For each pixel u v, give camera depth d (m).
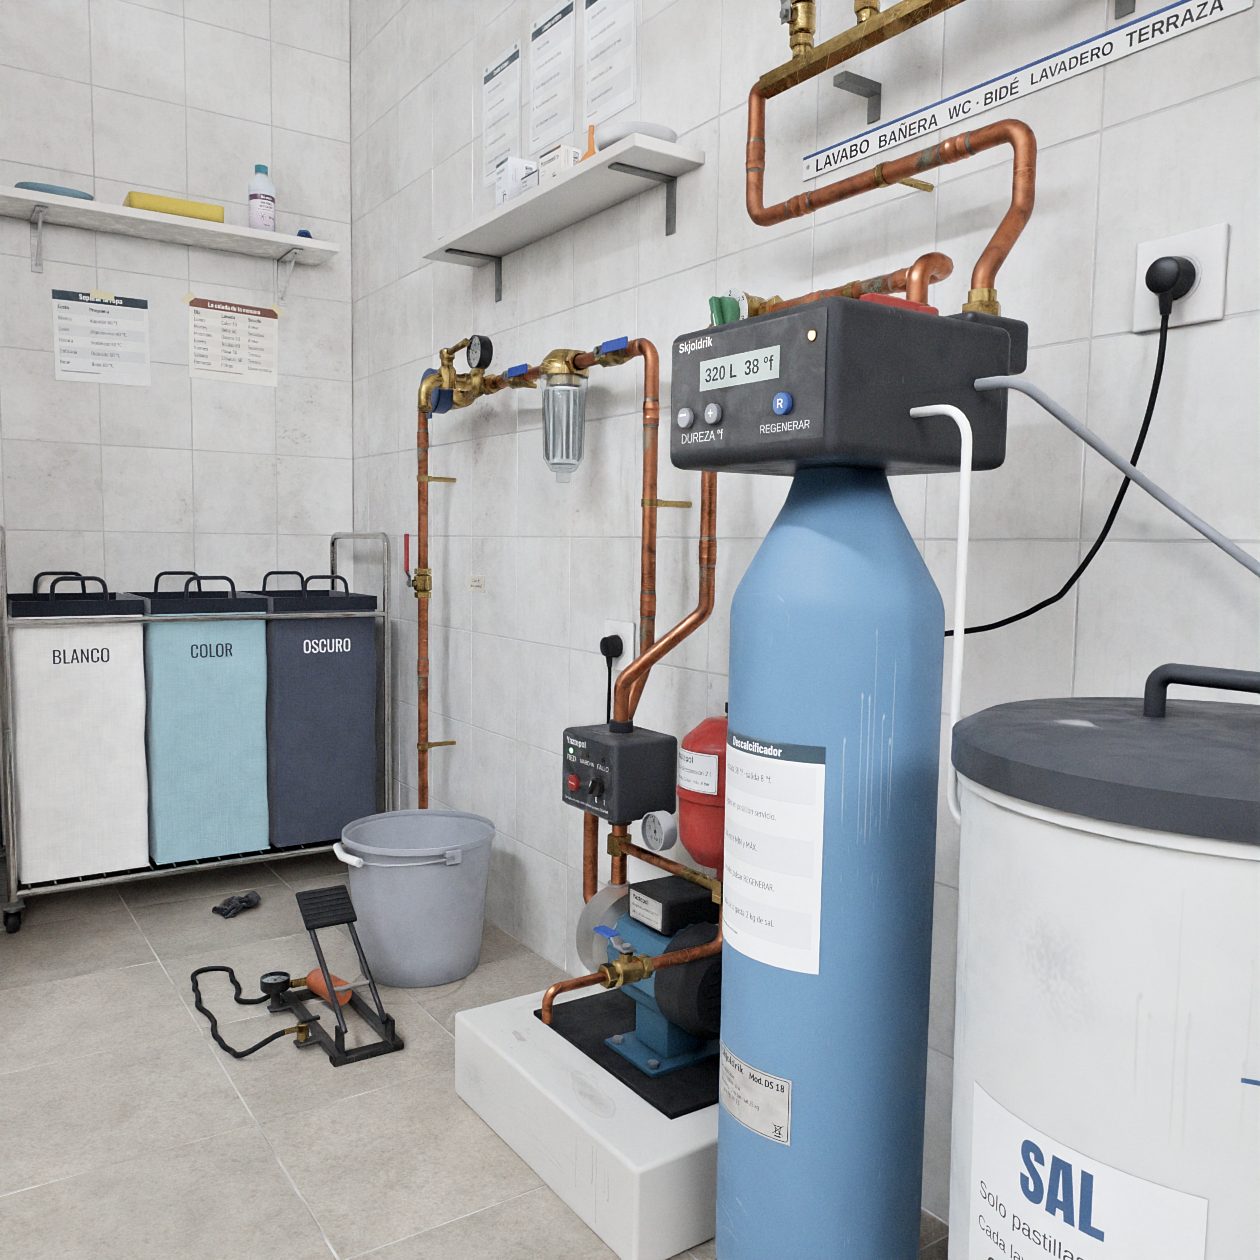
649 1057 1.370
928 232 1.226
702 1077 1.333
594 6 1.778
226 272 2.595
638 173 1.587
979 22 1.159
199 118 2.534
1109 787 0.589
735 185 1.502
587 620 1.870
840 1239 0.946
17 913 2.115
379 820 2.068
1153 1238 0.596
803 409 0.850
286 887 2.429
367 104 2.635
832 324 0.824
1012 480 1.145
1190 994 0.577
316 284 2.718
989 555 1.173
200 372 2.578
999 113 1.142
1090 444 0.929
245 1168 1.344
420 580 2.252
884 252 1.281
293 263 2.590
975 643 1.192
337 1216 1.252
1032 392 0.887
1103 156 1.046
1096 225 1.056
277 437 2.694
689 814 1.262
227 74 2.561
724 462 0.942
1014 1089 0.663
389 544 2.456
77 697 2.143
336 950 2.061
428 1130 1.437
